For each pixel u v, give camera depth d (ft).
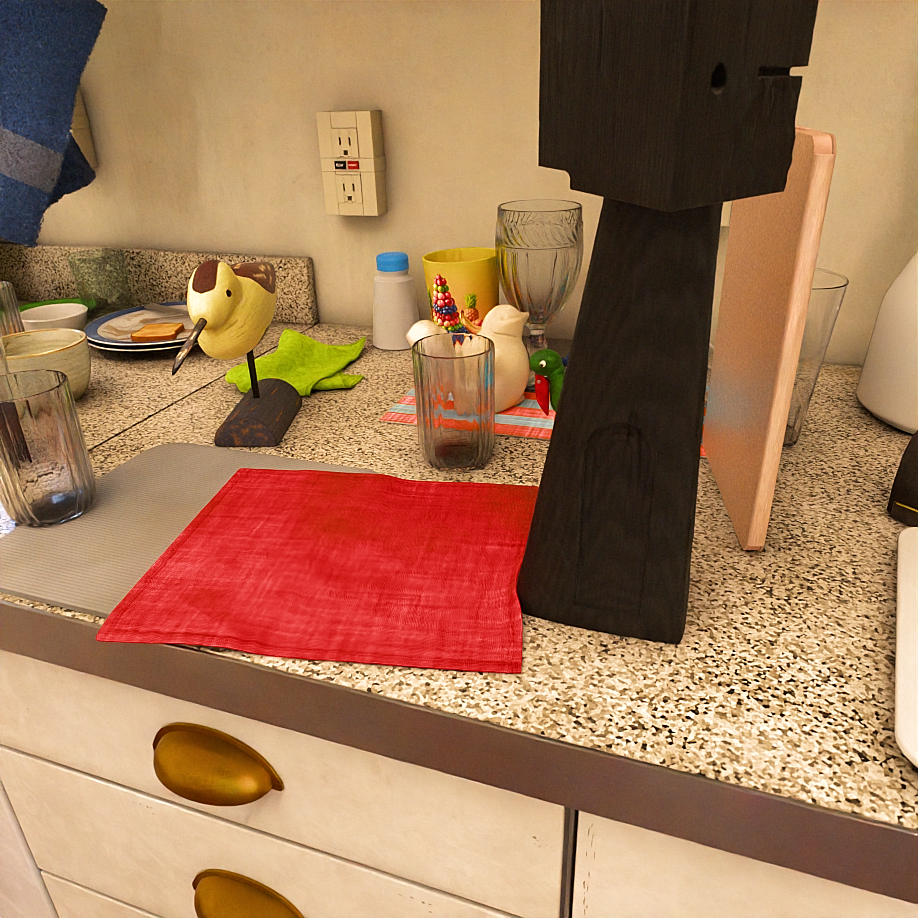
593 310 1.217
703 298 1.142
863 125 2.388
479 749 1.251
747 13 0.942
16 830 2.180
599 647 1.385
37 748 1.915
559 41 1.162
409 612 1.483
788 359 1.425
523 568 1.456
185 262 3.423
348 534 1.731
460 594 1.531
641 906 1.388
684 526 1.291
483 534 1.732
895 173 2.413
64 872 2.175
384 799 1.514
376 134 2.877
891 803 1.072
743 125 1.014
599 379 1.247
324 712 1.348
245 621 1.448
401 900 1.647
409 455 2.129
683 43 0.893
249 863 1.800
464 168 2.874
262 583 1.559
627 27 0.993
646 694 1.276
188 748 1.601
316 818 1.624
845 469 1.982
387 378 2.698
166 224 3.444
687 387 1.199
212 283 1.894
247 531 1.747
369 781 1.506
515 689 1.294
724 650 1.368
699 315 1.152
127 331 3.140
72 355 2.447
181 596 1.527
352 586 1.568
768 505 1.574
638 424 1.249
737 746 1.171
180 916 2.043
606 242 1.173
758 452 1.550
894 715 1.219
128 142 3.329
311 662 1.369
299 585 1.557
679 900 1.347
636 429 1.269
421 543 1.705
